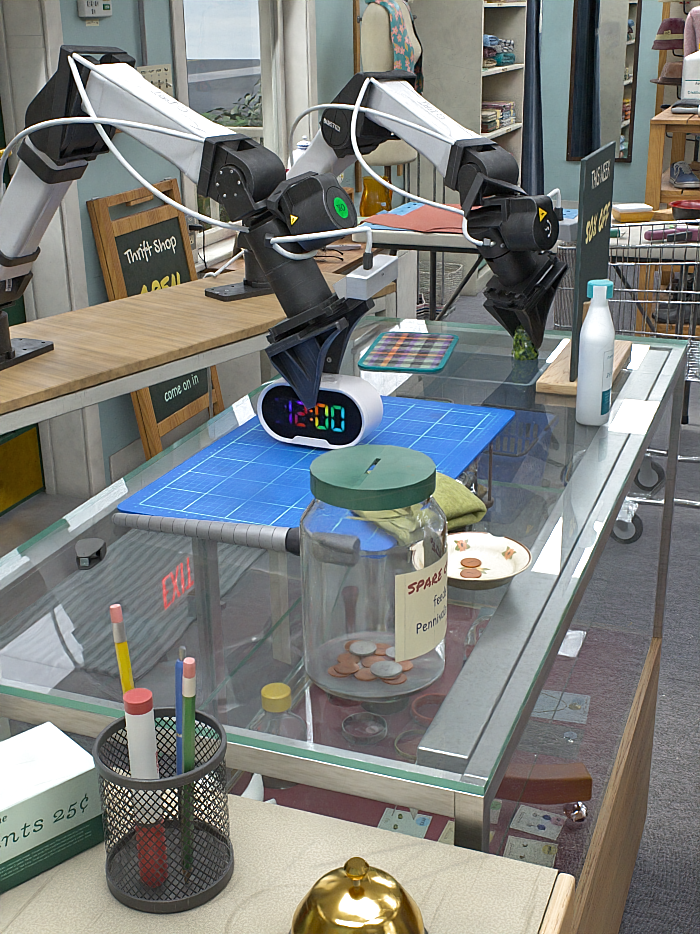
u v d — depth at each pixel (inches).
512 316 68.05
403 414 58.85
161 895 28.91
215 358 68.43
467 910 29.04
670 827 88.12
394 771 31.88
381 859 30.82
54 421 146.45
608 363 56.09
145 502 48.89
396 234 155.85
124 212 148.79
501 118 258.86
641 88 323.85
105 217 141.09
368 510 32.89
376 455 35.13
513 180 63.52
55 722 35.82
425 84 237.36
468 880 30.03
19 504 145.38
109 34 141.26
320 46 199.09
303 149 184.79
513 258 64.38
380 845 31.33
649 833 87.52
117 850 28.90
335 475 33.69
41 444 147.80
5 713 36.46
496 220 62.74
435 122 64.18
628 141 329.13
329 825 32.13
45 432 146.94
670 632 115.27
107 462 151.84
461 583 40.94
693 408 178.27
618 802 64.16
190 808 28.67
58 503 147.40
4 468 141.69
